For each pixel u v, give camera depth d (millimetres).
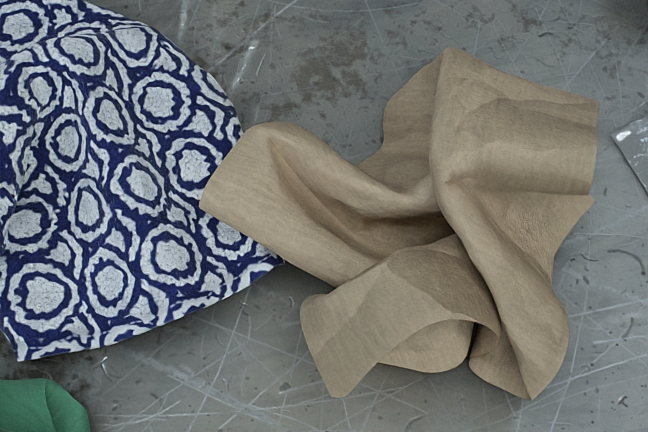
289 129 545
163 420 545
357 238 561
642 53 620
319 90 608
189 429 544
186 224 563
